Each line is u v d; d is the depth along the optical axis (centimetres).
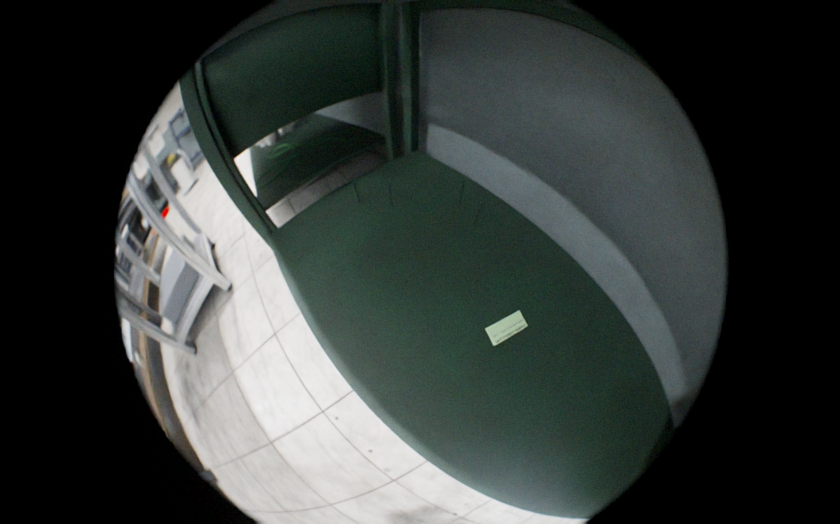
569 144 32.2
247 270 63.3
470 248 47.4
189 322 37.4
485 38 22.8
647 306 30.8
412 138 64.2
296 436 35.7
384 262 45.2
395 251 46.7
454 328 38.2
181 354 37.0
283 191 59.7
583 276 43.9
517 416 28.5
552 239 49.7
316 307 39.6
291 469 27.6
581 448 20.4
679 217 13.5
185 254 32.5
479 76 34.9
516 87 31.0
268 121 35.7
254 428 33.0
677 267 17.7
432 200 55.2
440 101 50.7
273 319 54.5
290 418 38.7
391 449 37.5
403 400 31.2
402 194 56.3
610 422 21.9
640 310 33.8
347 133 81.5
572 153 33.2
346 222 51.1
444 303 40.8
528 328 37.8
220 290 57.9
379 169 63.0
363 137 77.6
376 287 42.3
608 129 20.9
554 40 12.3
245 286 59.8
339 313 39.2
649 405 18.3
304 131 91.0
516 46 20.4
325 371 48.2
